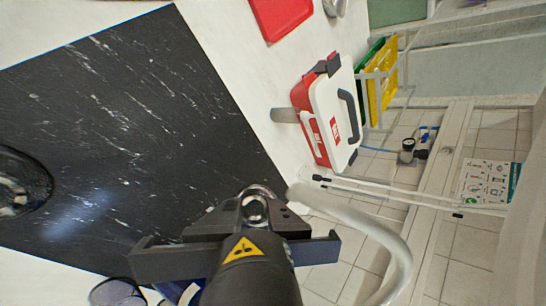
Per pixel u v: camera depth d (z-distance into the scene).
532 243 0.088
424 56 1.571
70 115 0.226
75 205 0.245
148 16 0.259
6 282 0.219
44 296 0.244
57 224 0.237
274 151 0.497
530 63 1.343
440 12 1.575
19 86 0.197
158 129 0.295
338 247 0.180
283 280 0.110
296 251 0.166
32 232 0.224
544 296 0.078
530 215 0.092
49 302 0.249
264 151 0.467
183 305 0.258
